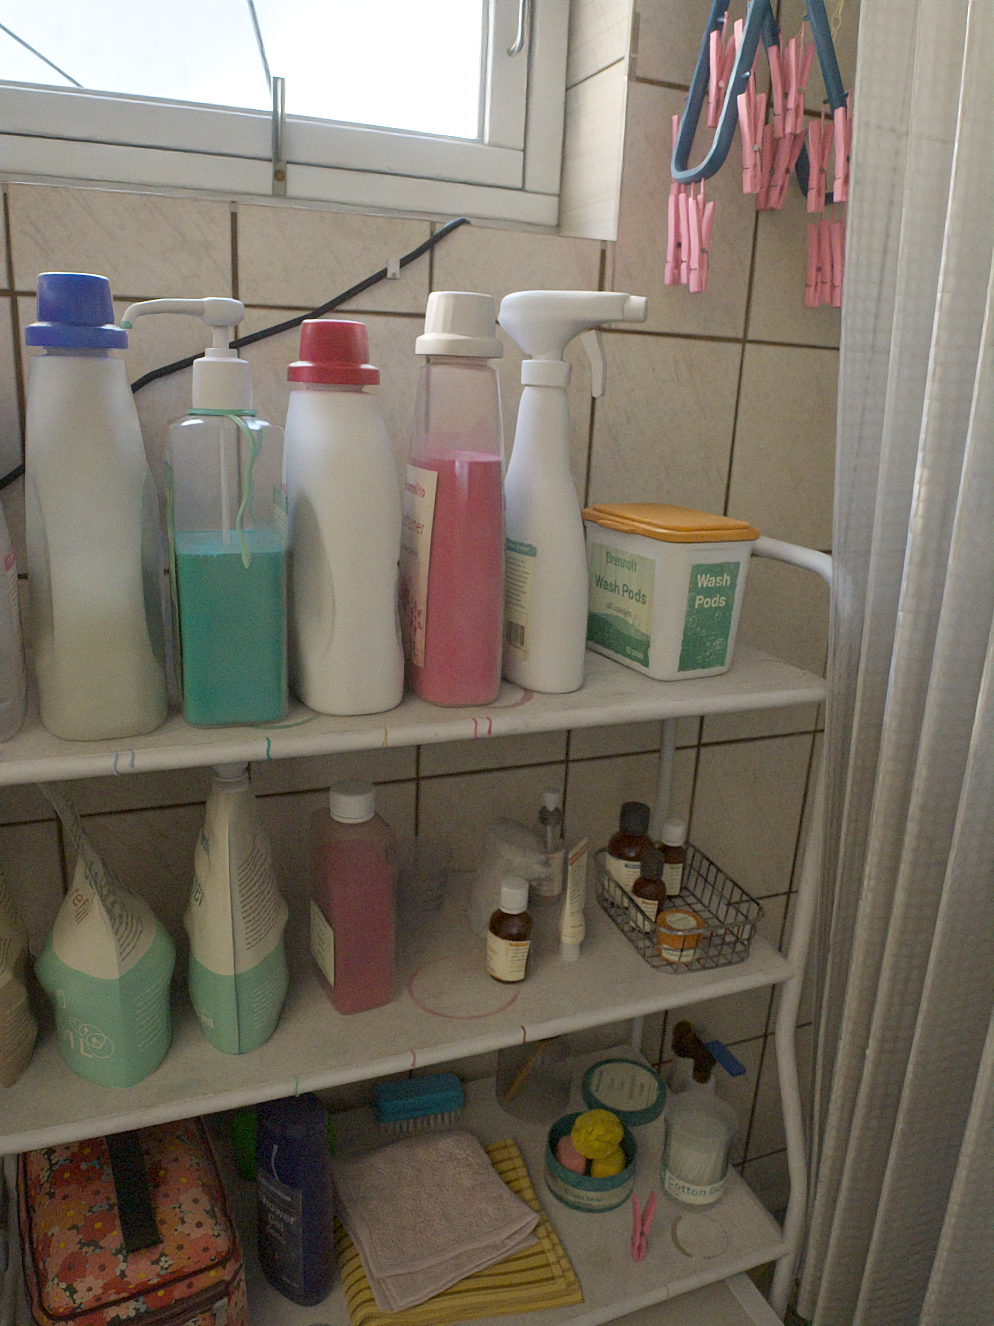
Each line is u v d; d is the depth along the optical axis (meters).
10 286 0.667
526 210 0.897
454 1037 0.697
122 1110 0.609
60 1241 0.635
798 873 1.134
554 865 0.861
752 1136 1.249
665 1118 0.973
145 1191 0.657
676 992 0.762
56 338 0.551
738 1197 0.877
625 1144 0.907
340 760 0.869
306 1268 0.733
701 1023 1.147
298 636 0.616
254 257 0.721
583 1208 0.852
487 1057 1.037
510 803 0.951
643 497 0.908
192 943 0.666
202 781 0.826
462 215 0.878
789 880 1.133
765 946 0.830
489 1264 0.777
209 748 0.557
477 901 0.827
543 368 0.636
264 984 0.664
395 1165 0.854
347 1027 0.702
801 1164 0.812
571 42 0.872
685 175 0.761
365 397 0.603
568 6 0.856
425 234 0.763
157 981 0.633
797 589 1.010
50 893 0.803
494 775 0.935
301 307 0.746
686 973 0.784
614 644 0.752
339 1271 0.784
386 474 0.590
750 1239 0.832
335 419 0.588
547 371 0.636
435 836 0.930
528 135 0.879
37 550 0.560
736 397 0.915
